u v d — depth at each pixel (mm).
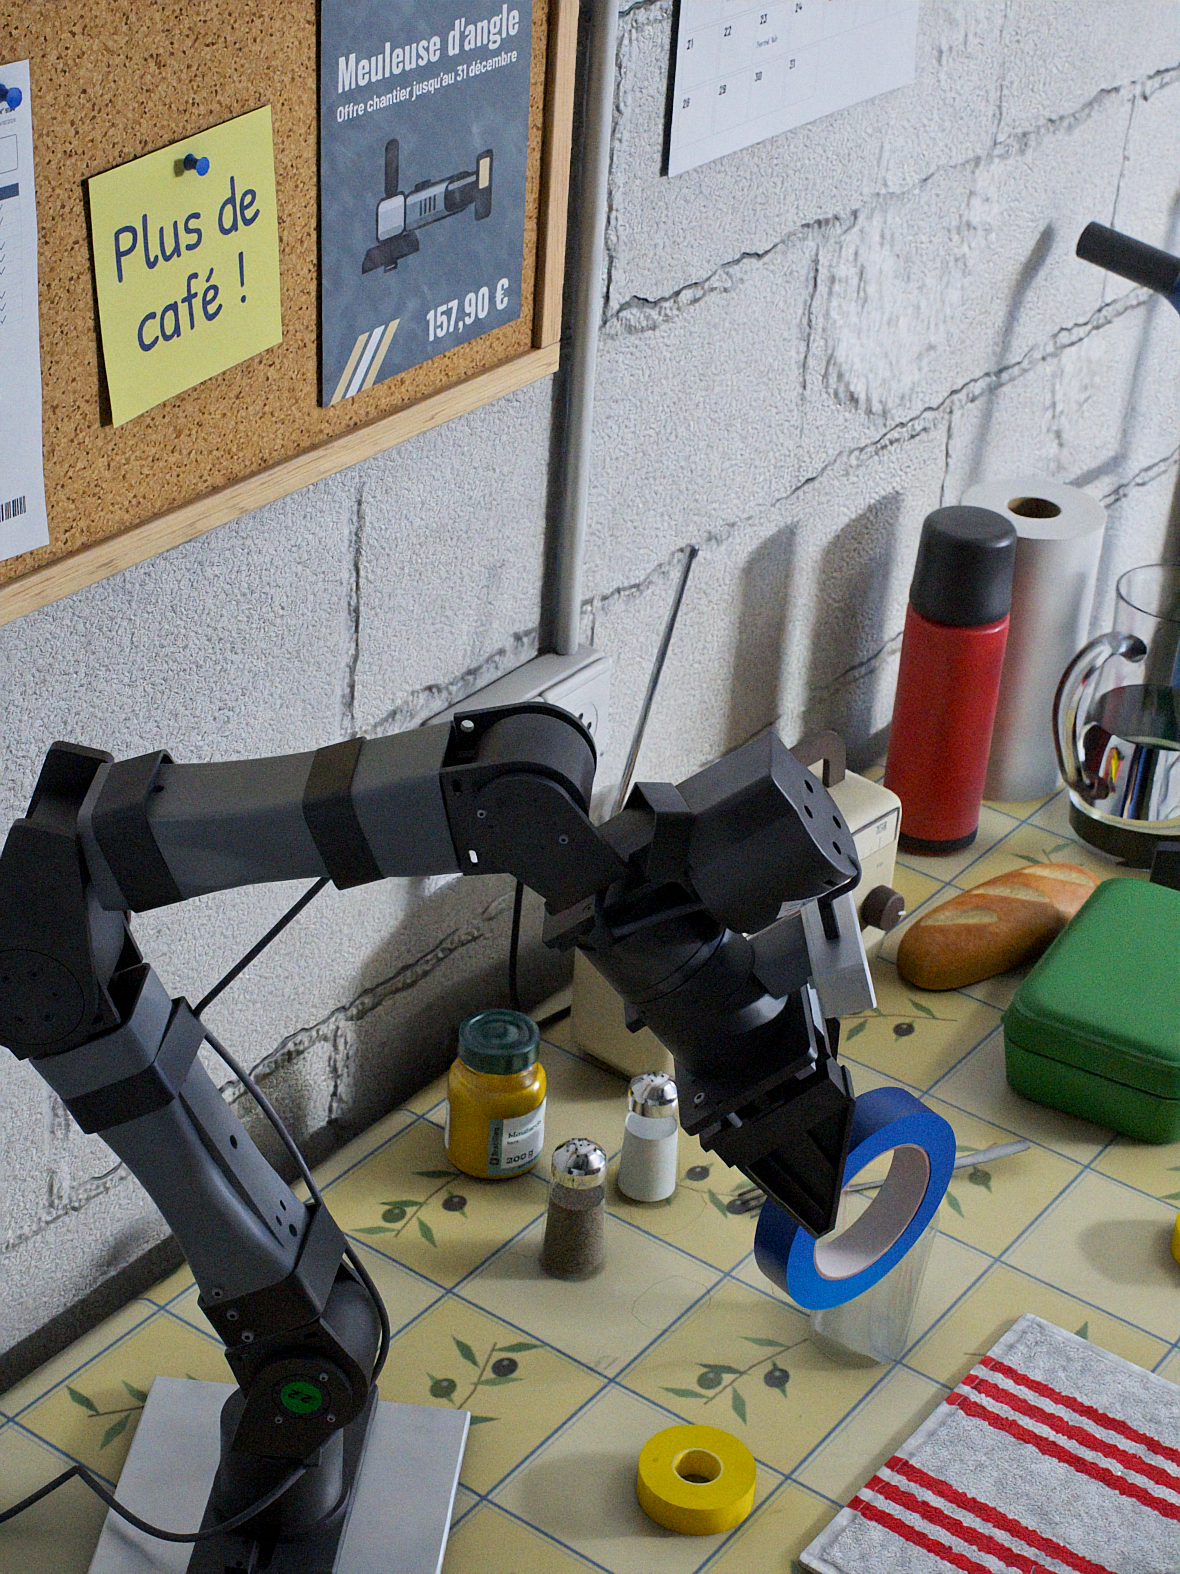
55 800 1303
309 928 1726
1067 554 2097
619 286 1763
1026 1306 1683
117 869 1257
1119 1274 1714
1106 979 1859
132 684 1504
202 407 1454
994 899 1989
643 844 1244
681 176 1778
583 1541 1497
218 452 1477
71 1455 1530
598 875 1235
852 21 1877
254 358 1474
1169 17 2305
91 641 1464
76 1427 1549
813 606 2144
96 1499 1503
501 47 1553
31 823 1244
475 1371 1606
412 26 1483
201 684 1553
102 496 1414
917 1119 1377
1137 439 2572
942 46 2003
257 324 1464
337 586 1626
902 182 2025
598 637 1893
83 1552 1471
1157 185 2406
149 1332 1618
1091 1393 1615
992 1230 1743
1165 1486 1554
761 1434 1575
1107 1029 1811
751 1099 1275
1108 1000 1838
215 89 1379
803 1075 1274
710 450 1930
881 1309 1673
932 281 2119
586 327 1719
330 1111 1821
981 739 2082
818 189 1928
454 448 1675
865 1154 1359
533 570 1796
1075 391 2415
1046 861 2128
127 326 1382
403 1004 1850
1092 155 2276
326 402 1533
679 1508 1498
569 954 2015
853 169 1958
